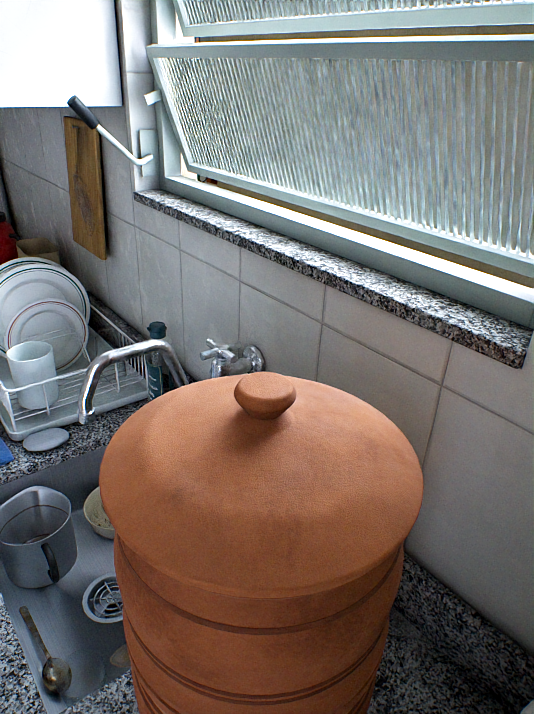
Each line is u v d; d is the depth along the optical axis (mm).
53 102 942
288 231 817
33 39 883
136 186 1083
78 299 1272
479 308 589
